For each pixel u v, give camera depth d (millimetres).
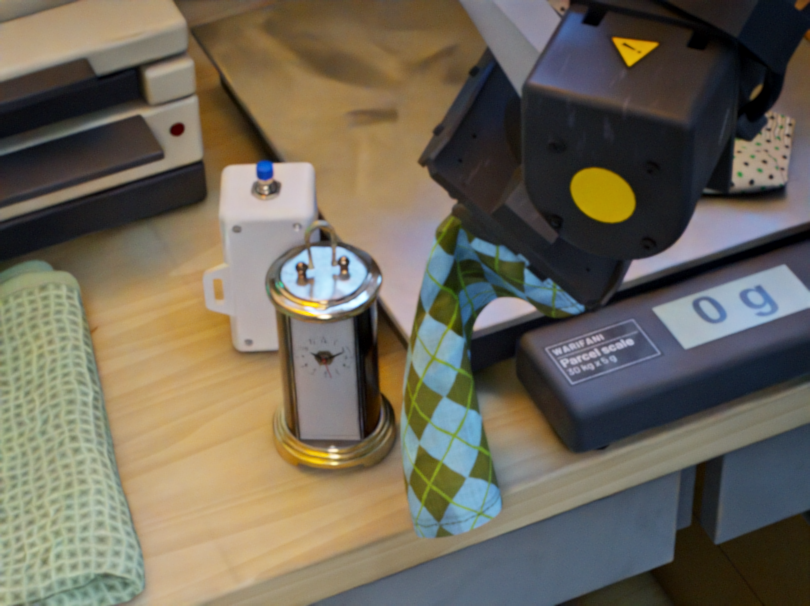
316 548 999
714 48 731
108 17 1086
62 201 1124
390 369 1078
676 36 736
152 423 1057
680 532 1875
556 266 829
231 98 1211
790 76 1159
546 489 1032
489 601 1122
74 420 1015
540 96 724
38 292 1079
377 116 1141
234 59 1180
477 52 1178
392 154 1119
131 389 1073
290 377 998
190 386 1074
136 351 1092
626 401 1012
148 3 1093
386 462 1035
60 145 1088
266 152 1198
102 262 1139
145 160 1082
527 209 815
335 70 1170
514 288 938
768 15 729
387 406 1043
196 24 1285
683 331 1037
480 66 847
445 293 917
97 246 1148
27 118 1082
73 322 1066
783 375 1047
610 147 729
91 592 973
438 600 1104
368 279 971
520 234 822
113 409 1064
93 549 965
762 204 1085
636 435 1043
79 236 1144
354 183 1103
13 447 1019
